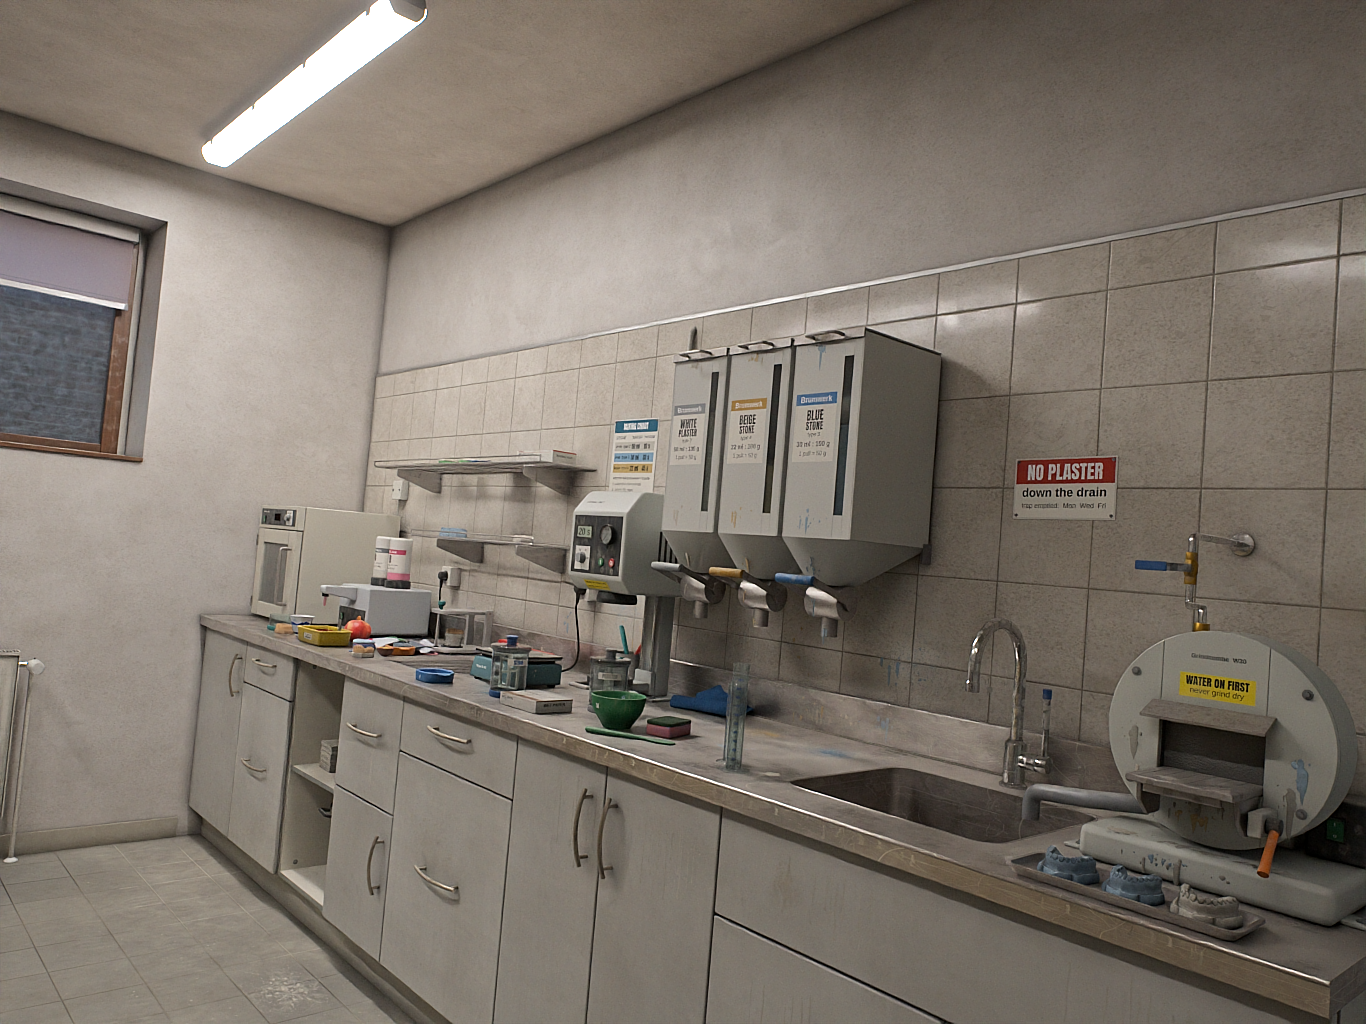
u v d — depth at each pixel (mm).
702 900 1812
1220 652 1398
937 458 2253
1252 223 1800
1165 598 1853
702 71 2868
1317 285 1712
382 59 2956
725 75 2880
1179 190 1911
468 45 2830
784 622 2552
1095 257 2016
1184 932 1181
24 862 3586
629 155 3252
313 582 3901
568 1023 2070
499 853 2319
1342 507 1654
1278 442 1735
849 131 2551
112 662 3854
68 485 3744
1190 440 1845
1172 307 1892
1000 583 2108
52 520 3712
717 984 1765
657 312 3068
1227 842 1369
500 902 2298
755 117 2819
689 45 2729
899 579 2300
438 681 2691
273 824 3351
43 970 2768
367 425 4521
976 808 1927
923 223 2352
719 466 2367
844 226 2534
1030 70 2176
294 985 2802
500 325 3768
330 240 4390
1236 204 1831
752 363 2311
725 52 2750
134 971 2807
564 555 3295
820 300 2561
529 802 2248
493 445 3710
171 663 3995
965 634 2159
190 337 4017
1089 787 1911
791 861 1665
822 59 2645
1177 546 1845
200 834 4068
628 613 3026
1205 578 1804
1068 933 1306
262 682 3547
